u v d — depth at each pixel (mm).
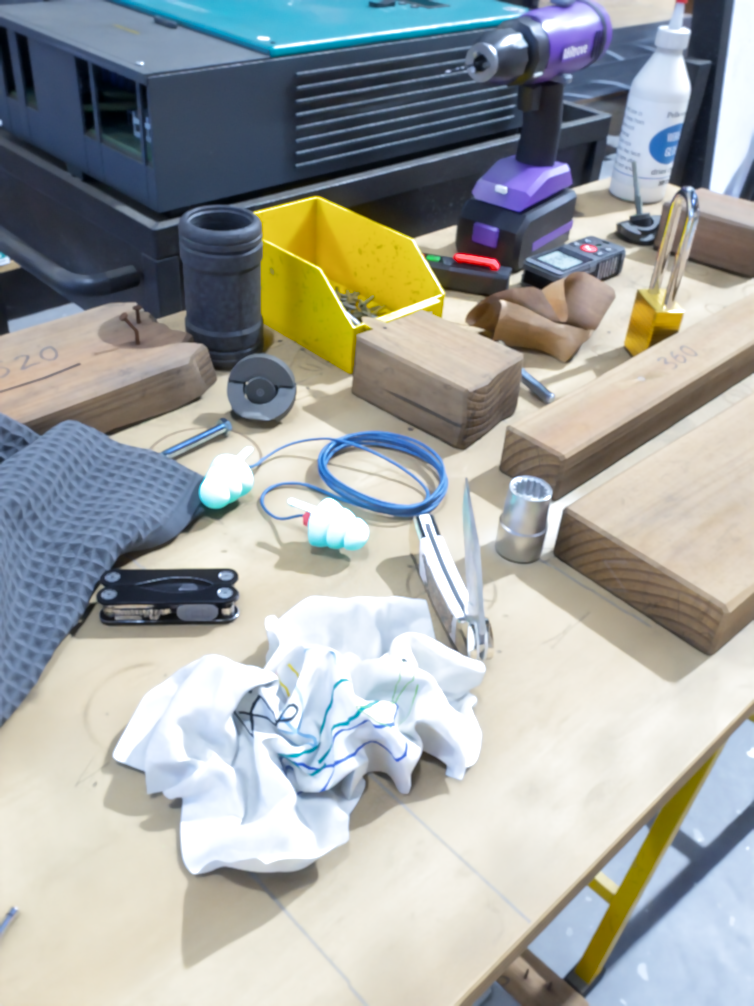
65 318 714
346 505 613
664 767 462
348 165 1054
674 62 1034
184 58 887
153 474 596
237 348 730
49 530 536
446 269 875
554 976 1100
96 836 412
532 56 811
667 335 768
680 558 531
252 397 681
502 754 462
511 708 485
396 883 404
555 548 581
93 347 681
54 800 425
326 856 412
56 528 538
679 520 560
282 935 382
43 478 545
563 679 504
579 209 1089
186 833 413
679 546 540
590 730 477
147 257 876
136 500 569
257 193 1007
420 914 393
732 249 949
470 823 430
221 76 889
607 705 491
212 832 408
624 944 1175
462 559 577
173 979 366
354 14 1064
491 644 492
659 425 697
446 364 670
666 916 1209
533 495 573
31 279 2575
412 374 671
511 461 642
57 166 1035
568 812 438
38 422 610
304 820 418
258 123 943
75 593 510
